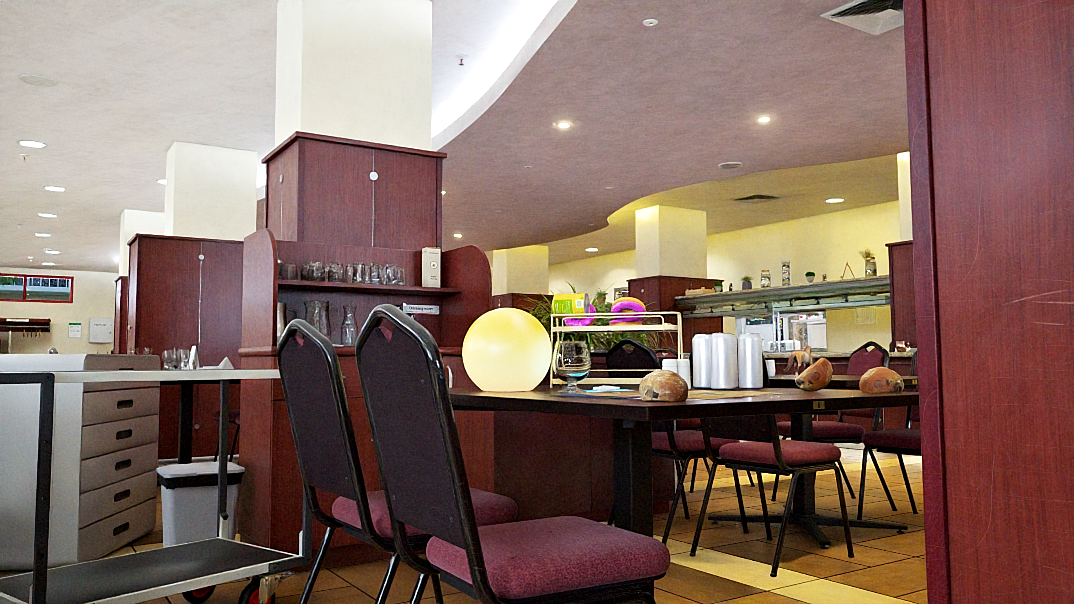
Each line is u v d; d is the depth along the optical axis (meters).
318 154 3.917
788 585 3.011
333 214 3.938
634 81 5.085
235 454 7.137
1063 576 1.021
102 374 2.218
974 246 1.130
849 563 3.333
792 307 8.640
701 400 1.666
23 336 16.158
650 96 5.374
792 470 3.263
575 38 4.404
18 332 16.193
